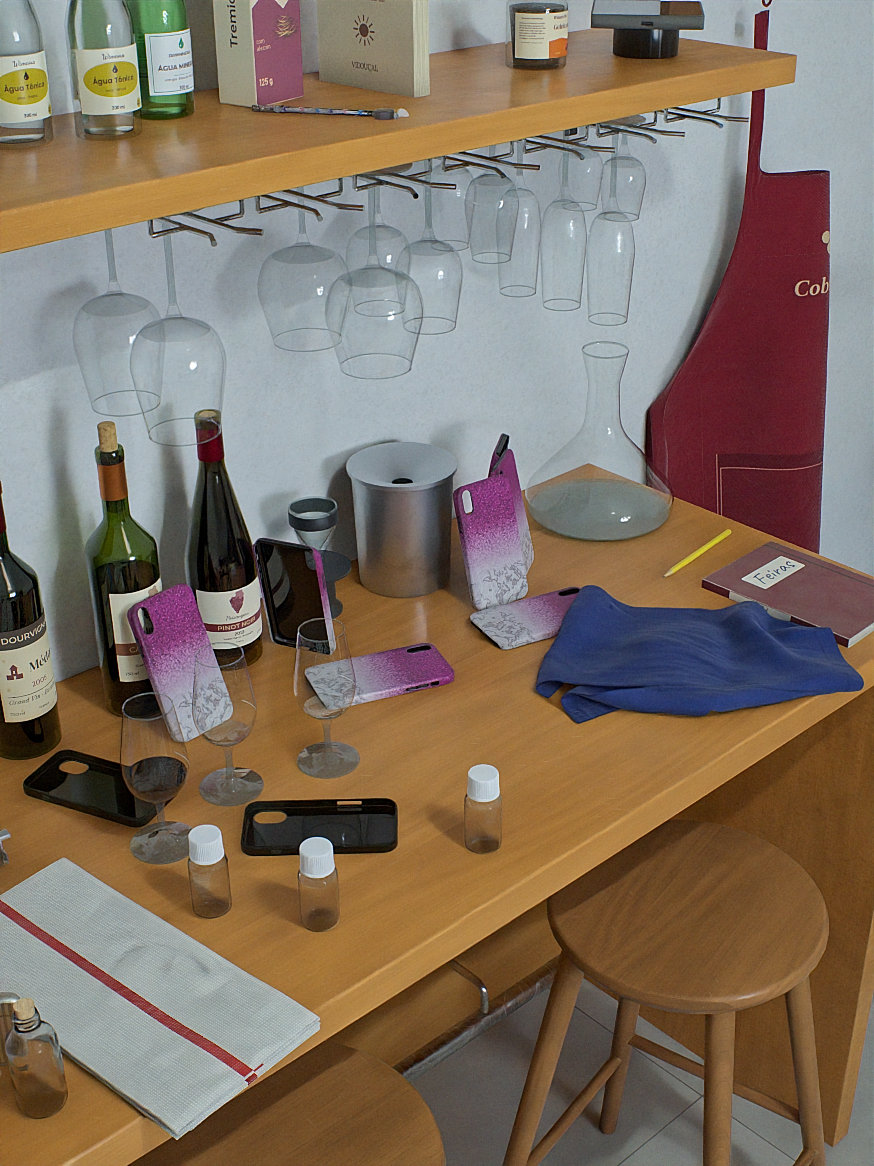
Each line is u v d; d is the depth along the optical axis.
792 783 2.078
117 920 1.336
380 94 1.538
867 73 2.381
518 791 1.517
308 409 1.826
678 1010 1.648
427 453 1.882
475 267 1.936
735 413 2.333
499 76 1.624
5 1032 1.180
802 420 2.312
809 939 1.718
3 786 1.529
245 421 1.766
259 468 1.805
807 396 2.299
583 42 1.826
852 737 1.972
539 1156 2.005
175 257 1.623
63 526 1.643
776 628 1.792
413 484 1.791
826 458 2.694
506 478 1.831
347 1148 1.463
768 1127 2.295
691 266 2.240
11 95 1.309
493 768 1.411
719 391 2.320
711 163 2.190
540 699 1.665
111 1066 1.183
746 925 1.742
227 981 1.269
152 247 1.599
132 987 1.263
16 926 1.329
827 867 2.080
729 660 1.721
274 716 1.639
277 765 1.559
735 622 1.771
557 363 2.108
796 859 2.119
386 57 1.528
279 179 1.309
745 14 2.129
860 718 1.951
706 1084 1.707
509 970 2.516
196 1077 1.170
